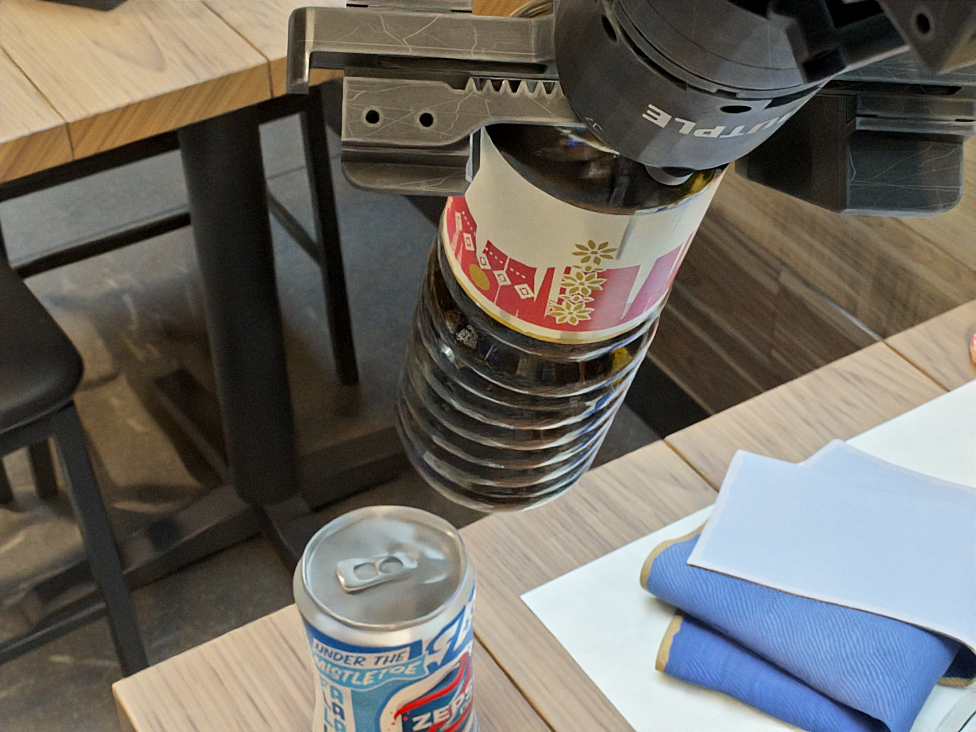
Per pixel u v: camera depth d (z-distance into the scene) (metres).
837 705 0.708
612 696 0.722
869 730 0.698
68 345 1.405
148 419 2.019
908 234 1.464
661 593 0.750
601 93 0.338
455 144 0.371
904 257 1.480
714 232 1.730
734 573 0.741
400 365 2.098
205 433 1.918
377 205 2.384
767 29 0.266
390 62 0.371
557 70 0.362
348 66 0.373
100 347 2.131
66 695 1.684
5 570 1.822
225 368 1.693
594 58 0.329
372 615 0.615
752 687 0.711
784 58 0.279
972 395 0.880
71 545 1.851
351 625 0.608
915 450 0.846
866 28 0.260
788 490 0.781
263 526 1.822
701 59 0.289
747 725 0.709
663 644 0.729
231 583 1.804
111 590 1.529
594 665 0.736
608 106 0.341
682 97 0.312
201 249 1.608
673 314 1.857
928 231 1.439
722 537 0.764
